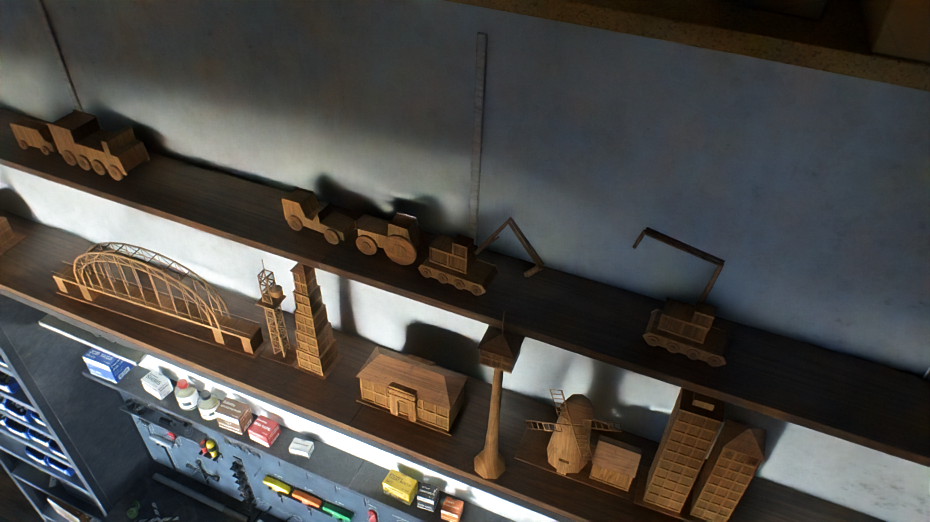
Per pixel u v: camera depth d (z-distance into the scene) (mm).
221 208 1345
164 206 1345
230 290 1721
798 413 996
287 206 1277
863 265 988
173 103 1381
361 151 1253
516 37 993
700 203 1036
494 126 1102
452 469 1354
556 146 1078
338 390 1487
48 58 1457
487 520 1819
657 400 1335
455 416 1433
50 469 2464
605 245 1157
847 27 554
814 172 935
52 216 1865
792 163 940
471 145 1144
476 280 1166
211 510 2497
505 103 1068
